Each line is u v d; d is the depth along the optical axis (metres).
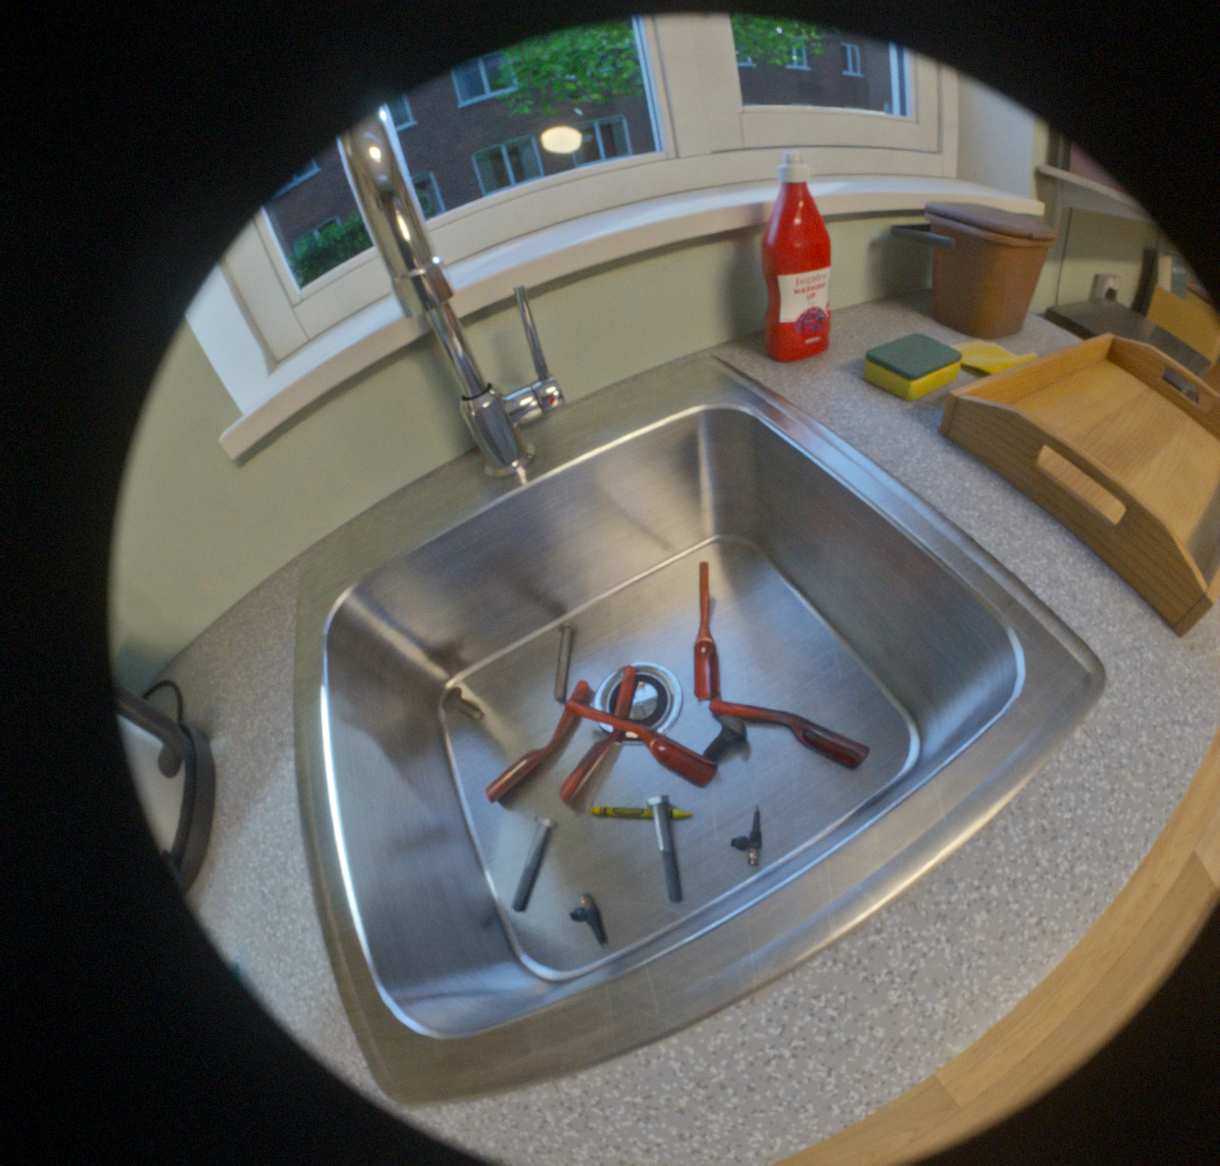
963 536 0.305
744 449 0.464
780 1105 0.139
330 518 0.415
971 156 0.553
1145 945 0.652
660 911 0.343
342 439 0.372
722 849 0.367
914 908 0.187
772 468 0.440
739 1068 0.153
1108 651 0.242
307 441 0.349
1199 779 0.843
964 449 0.362
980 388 0.347
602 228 0.374
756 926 0.192
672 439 0.448
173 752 0.205
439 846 0.334
